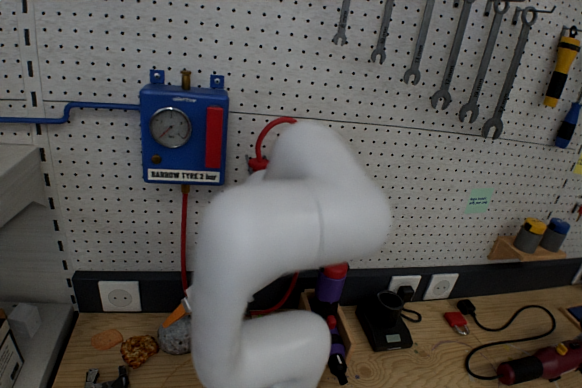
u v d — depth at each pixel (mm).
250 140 622
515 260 933
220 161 543
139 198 637
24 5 451
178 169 559
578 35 630
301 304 746
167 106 504
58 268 678
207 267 253
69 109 522
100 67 518
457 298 913
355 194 279
